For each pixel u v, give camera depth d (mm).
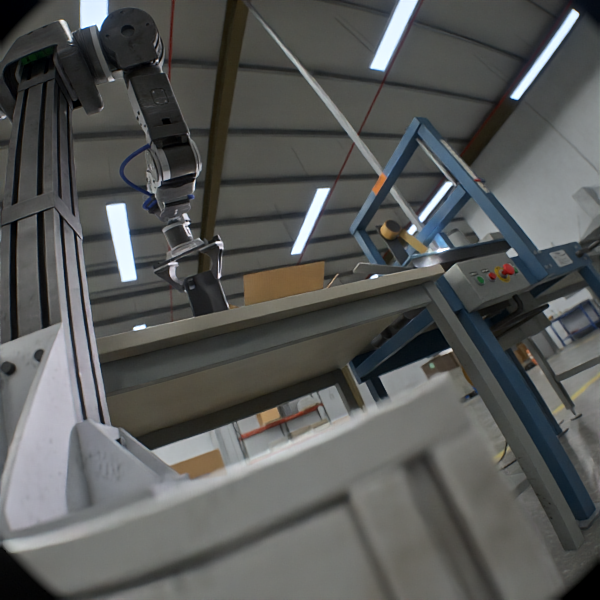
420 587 72
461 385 9276
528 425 862
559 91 8594
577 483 778
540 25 8022
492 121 10414
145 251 9816
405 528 78
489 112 10567
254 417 18792
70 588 67
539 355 1911
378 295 878
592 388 2230
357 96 8175
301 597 72
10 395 240
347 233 13581
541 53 6668
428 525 79
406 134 1569
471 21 7349
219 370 883
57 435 213
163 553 74
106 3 3353
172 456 16512
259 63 6535
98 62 505
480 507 81
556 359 6616
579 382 2748
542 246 10101
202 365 646
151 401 879
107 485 224
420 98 8990
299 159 9234
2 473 205
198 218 9584
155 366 618
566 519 678
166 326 627
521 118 9764
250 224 10723
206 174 8138
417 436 88
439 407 92
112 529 75
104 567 71
